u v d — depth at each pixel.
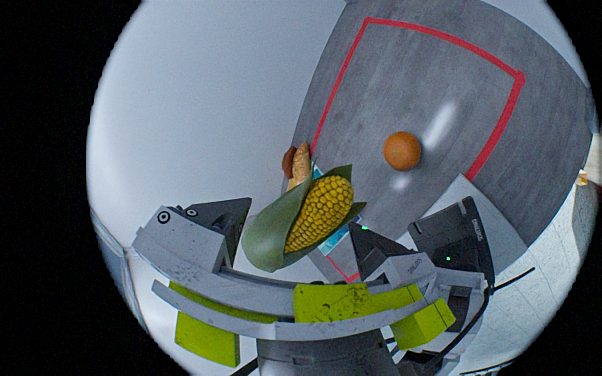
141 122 0.092
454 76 0.171
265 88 0.311
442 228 0.198
